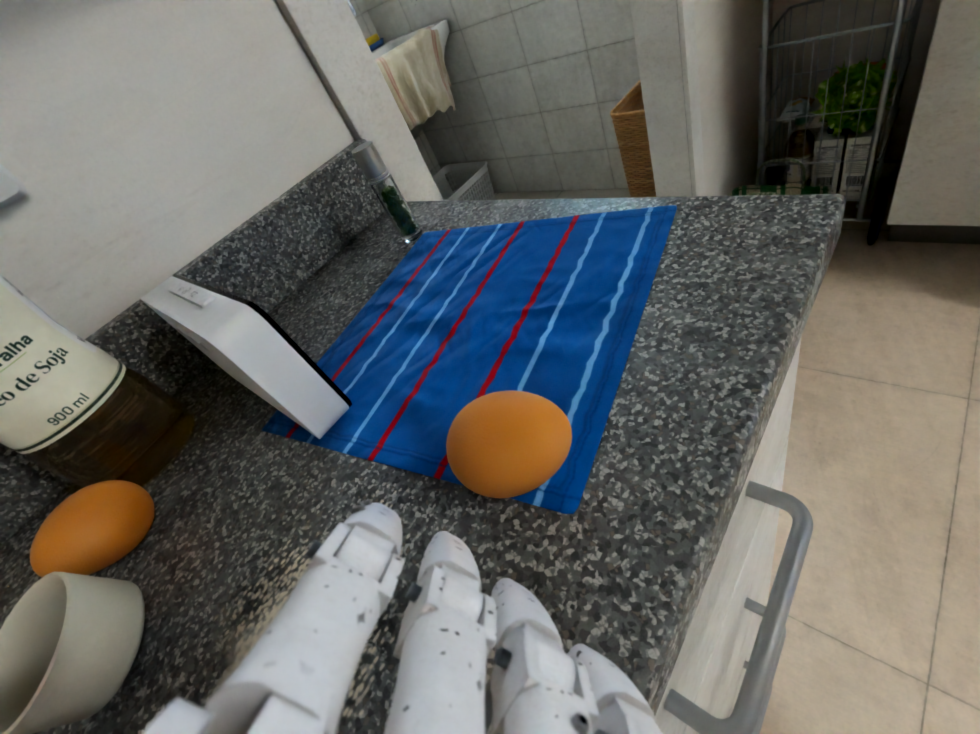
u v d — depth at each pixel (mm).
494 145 2385
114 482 253
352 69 437
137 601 205
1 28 280
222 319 216
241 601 208
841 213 244
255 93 390
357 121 452
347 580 68
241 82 381
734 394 188
